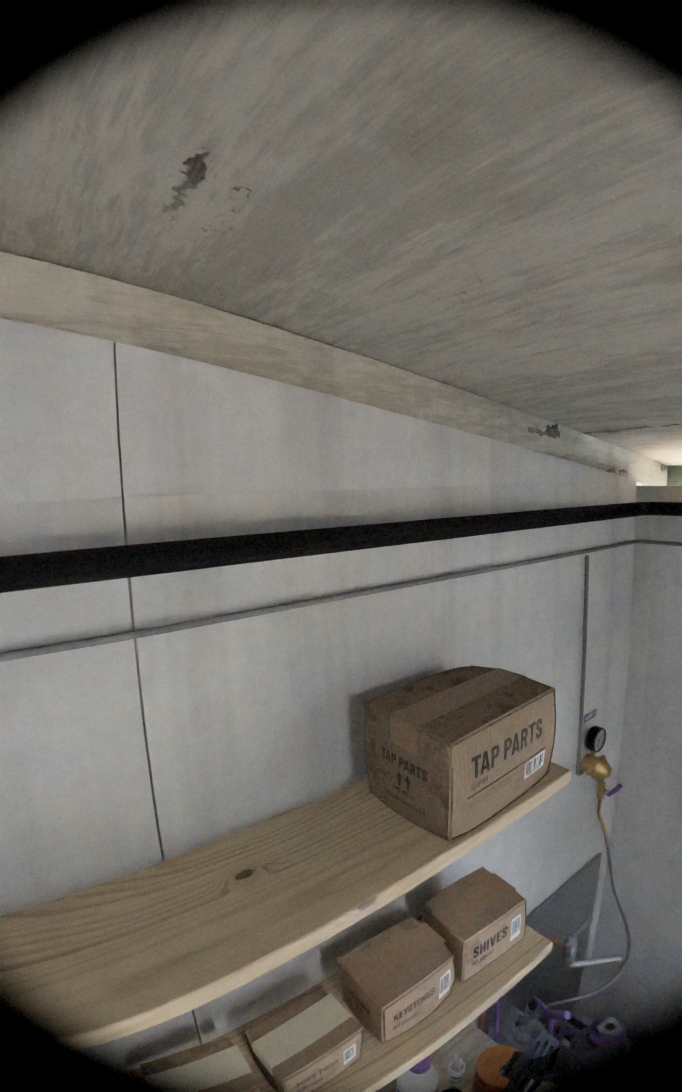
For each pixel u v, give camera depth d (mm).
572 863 1228
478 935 714
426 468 793
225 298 561
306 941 459
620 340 575
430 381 802
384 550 755
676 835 1198
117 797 549
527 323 562
